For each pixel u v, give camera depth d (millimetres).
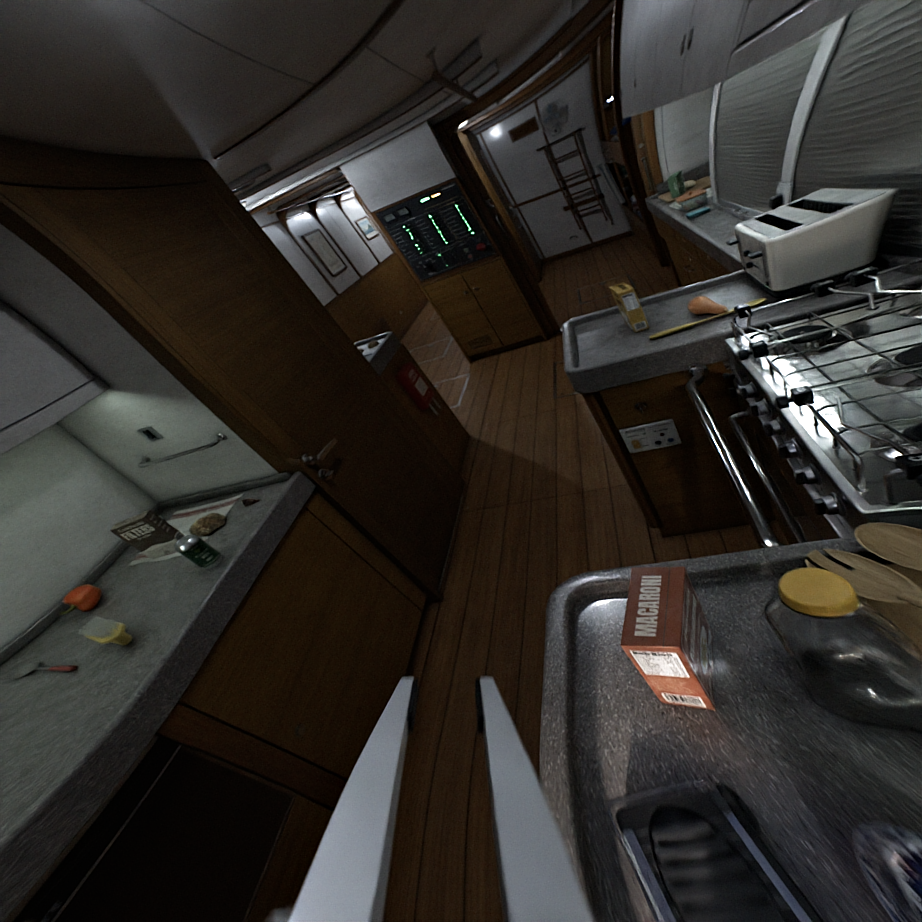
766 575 694
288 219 4833
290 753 1248
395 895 1331
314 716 1341
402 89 2219
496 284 3917
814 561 619
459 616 1990
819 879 491
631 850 503
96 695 1060
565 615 746
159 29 1103
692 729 567
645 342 1493
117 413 1562
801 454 894
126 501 1768
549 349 4017
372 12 1487
